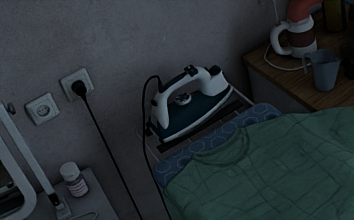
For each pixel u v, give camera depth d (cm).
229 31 149.8
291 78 136.0
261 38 155.9
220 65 154.2
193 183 116.0
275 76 139.5
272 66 143.9
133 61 141.7
